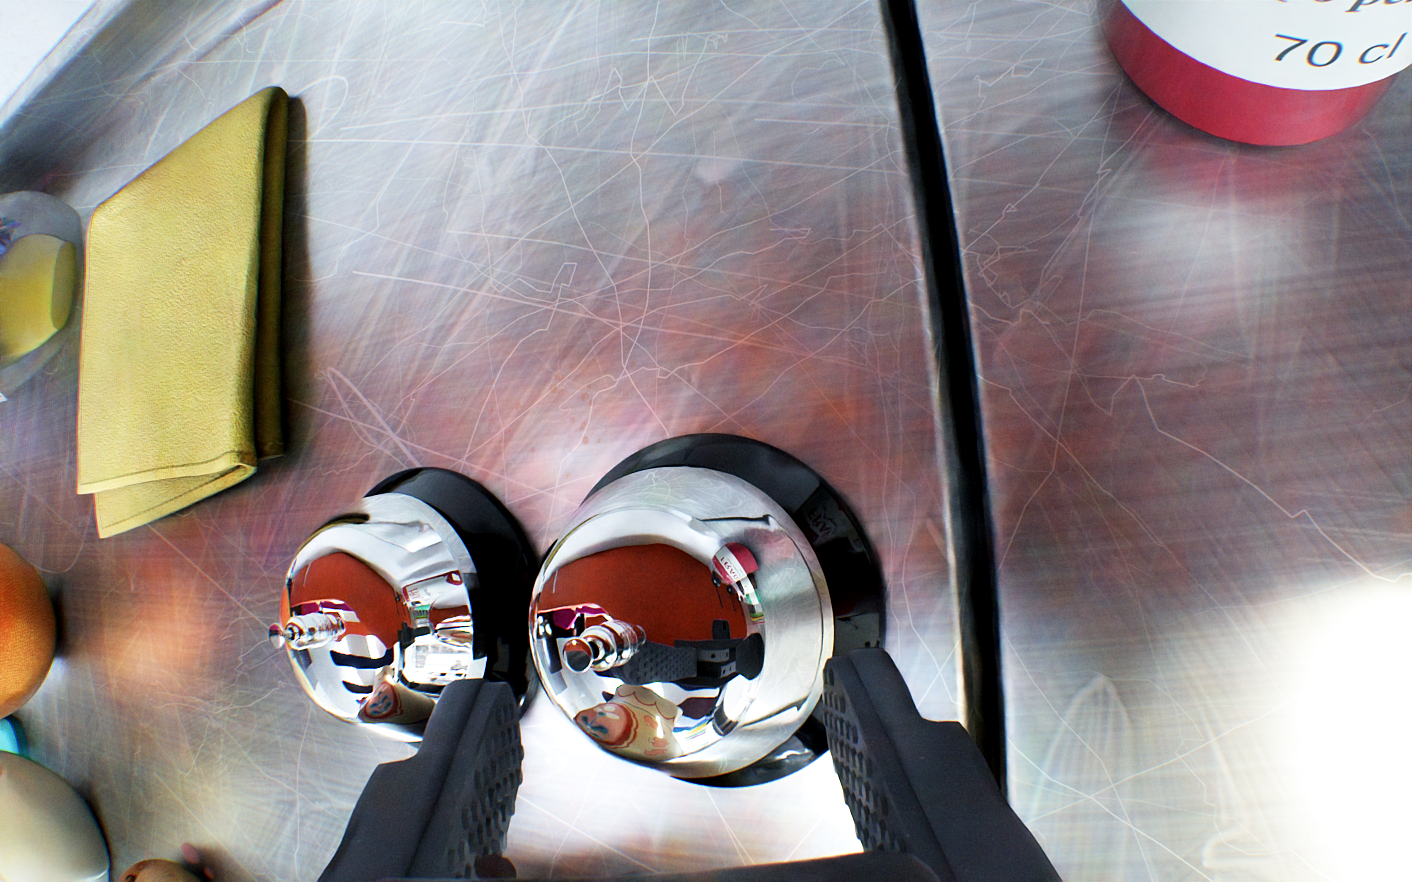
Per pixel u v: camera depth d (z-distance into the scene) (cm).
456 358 22.4
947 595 16.4
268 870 25.1
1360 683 12.7
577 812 19.7
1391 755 12.2
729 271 19.0
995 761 19.6
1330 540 13.2
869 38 18.0
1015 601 15.8
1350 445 13.2
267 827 25.2
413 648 17.9
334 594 18.1
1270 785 13.2
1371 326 13.1
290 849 24.6
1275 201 14.0
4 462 38.6
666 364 19.5
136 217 30.1
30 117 32.6
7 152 35.2
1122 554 15.0
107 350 30.3
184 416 26.8
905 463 17.0
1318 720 12.9
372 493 22.6
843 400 17.6
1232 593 14.0
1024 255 16.2
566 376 20.7
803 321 18.2
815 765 17.2
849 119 18.1
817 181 18.3
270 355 25.5
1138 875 14.1
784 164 18.7
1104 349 15.4
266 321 25.7
